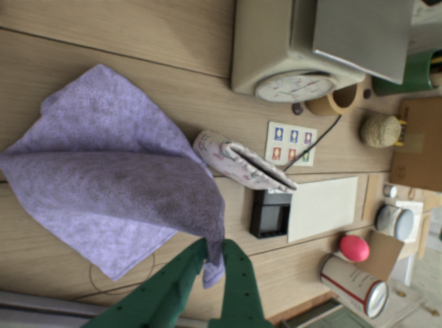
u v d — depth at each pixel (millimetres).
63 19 217
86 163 172
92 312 252
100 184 150
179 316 326
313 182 430
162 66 267
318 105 371
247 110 336
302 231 434
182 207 126
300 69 236
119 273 266
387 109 531
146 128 251
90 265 258
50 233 235
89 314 249
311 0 209
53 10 212
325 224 467
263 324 55
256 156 231
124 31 243
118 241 257
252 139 348
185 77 283
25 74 208
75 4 220
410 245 709
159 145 258
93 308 258
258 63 247
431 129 502
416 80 415
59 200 169
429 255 2086
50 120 199
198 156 282
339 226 494
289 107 376
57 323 218
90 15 227
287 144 383
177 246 309
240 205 353
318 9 168
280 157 378
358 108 481
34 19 206
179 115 286
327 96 346
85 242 240
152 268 295
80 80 197
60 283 246
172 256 307
